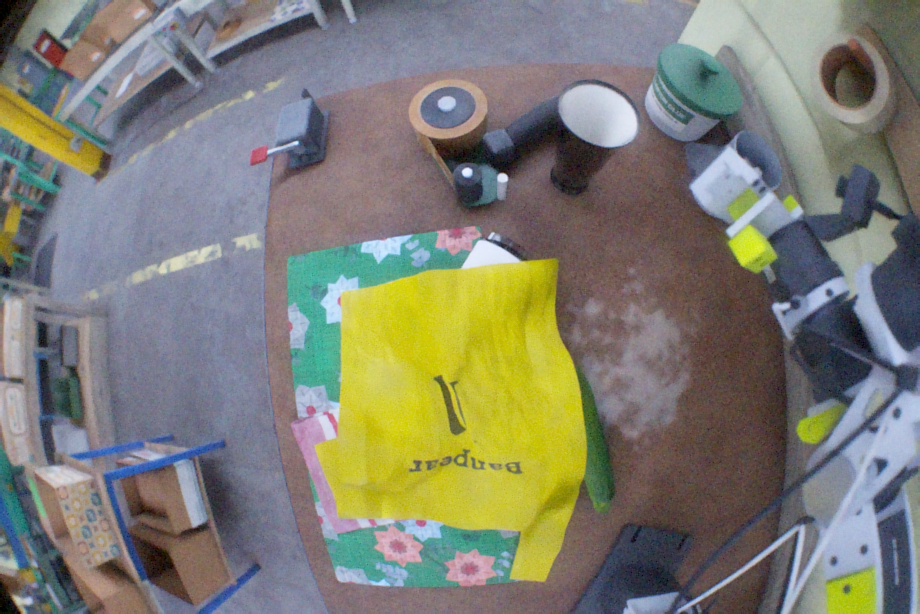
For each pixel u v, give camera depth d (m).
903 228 0.091
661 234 0.430
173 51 1.195
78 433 0.915
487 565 0.371
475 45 1.456
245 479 1.178
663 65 0.358
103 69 0.793
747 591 0.351
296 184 0.440
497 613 0.361
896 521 0.065
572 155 0.334
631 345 0.411
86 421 1.001
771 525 0.370
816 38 0.218
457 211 0.433
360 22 1.500
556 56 1.447
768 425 0.394
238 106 1.432
